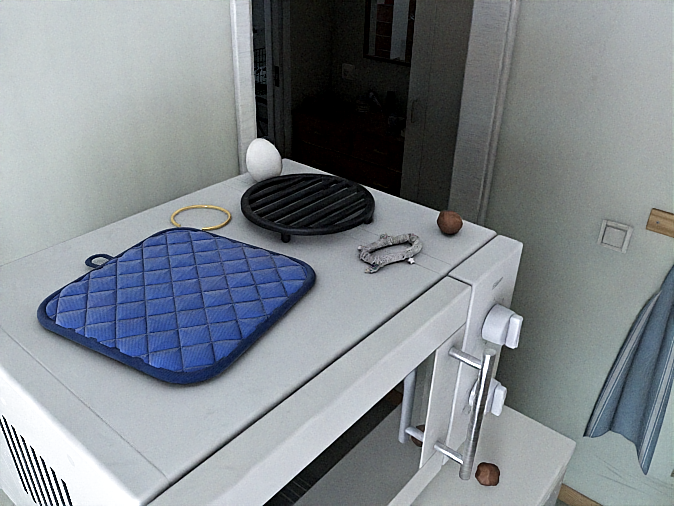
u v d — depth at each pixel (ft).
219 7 2.799
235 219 2.153
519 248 2.057
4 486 2.035
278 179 2.338
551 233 5.796
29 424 1.426
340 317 1.654
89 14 2.333
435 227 2.140
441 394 1.944
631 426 5.859
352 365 1.491
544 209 5.749
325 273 1.851
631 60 4.763
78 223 2.614
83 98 2.435
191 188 3.049
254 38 14.243
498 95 5.490
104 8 2.372
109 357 1.481
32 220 2.444
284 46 10.561
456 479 2.262
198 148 2.994
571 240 5.688
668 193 4.961
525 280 6.186
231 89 3.028
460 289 1.804
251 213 2.066
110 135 2.589
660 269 5.241
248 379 1.427
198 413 1.326
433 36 7.979
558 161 5.478
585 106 5.135
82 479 1.295
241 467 1.209
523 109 5.508
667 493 6.030
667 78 4.645
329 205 2.275
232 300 1.645
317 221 2.070
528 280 6.163
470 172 5.934
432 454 2.092
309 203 2.179
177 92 2.782
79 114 2.445
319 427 1.365
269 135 11.524
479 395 1.837
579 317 5.940
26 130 2.299
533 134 5.536
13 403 1.453
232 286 1.705
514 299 6.363
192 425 1.295
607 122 5.067
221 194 2.336
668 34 4.526
